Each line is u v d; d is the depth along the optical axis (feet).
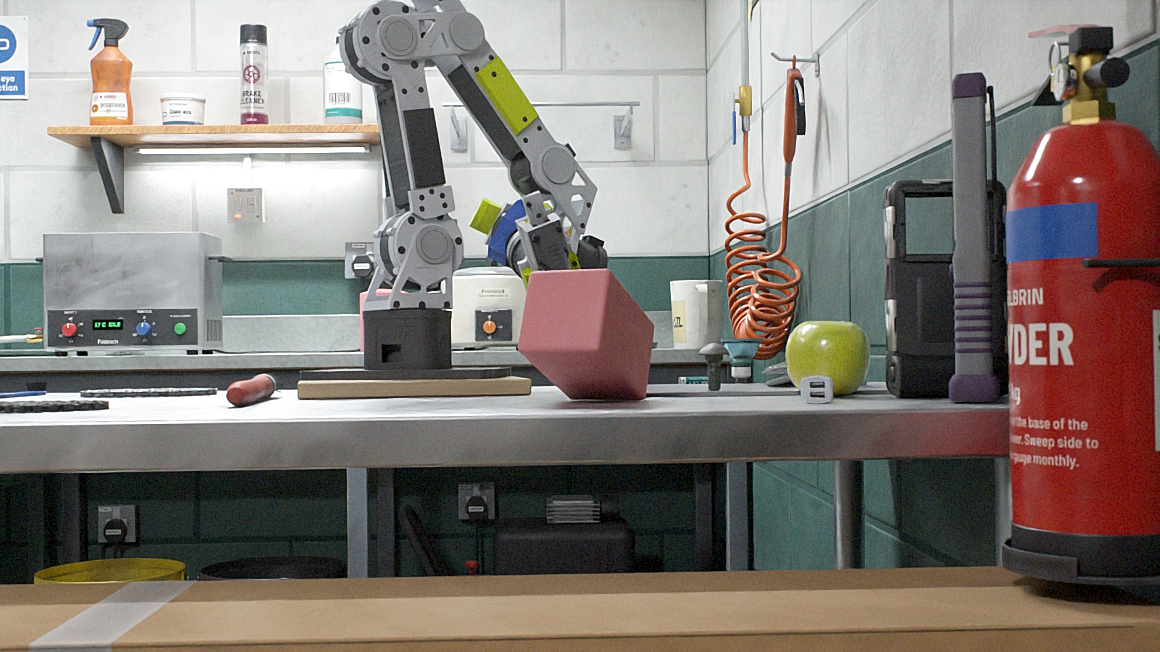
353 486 8.588
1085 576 2.781
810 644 2.609
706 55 10.821
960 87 3.554
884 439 3.362
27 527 10.395
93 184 10.459
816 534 6.795
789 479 7.495
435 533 10.509
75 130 9.800
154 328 8.903
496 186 10.563
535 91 10.585
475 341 9.248
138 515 10.414
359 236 10.524
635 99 10.611
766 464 8.212
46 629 2.695
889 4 5.314
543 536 9.014
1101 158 2.808
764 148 8.136
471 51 4.845
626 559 9.030
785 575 3.208
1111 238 2.778
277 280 10.495
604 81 10.605
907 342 3.944
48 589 3.145
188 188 10.485
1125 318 2.773
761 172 8.248
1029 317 2.882
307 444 3.313
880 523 5.566
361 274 10.303
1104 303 2.777
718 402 3.821
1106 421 2.774
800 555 7.201
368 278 10.519
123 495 10.424
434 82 10.564
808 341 4.055
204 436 3.305
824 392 3.671
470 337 9.262
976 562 4.365
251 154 10.503
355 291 10.514
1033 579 3.114
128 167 10.474
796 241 7.184
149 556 10.425
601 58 10.610
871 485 5.683
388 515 10.288
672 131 10.619
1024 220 2.895
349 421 3.318
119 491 10.423
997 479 3.497
